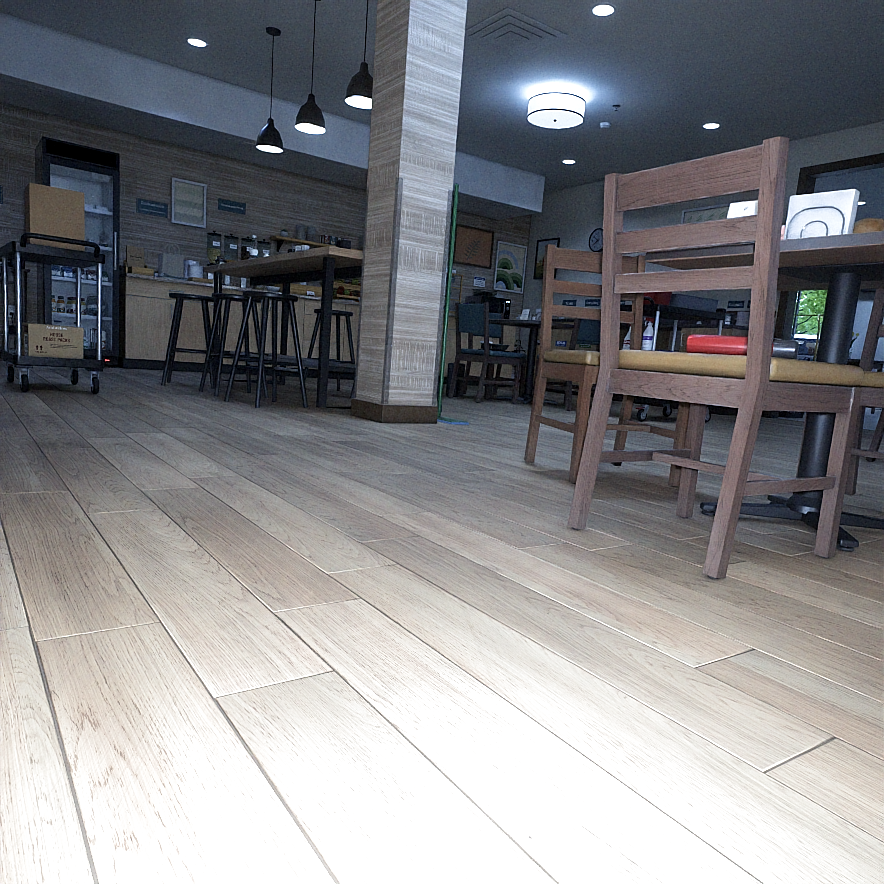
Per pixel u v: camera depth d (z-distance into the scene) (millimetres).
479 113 6890
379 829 615
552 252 2713
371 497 1937
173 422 3166
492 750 750
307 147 7175
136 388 4728
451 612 1132
